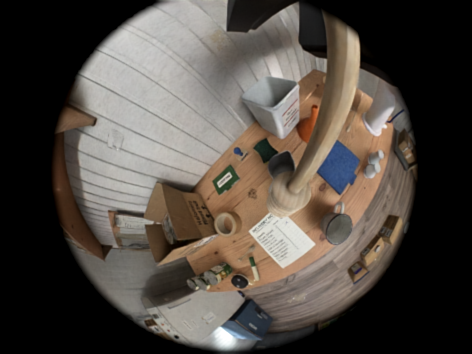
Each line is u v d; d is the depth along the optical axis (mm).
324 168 265
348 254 399
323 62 316
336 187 228
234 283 263
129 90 134
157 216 449
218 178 478
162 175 411
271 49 226
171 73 179
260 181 391
